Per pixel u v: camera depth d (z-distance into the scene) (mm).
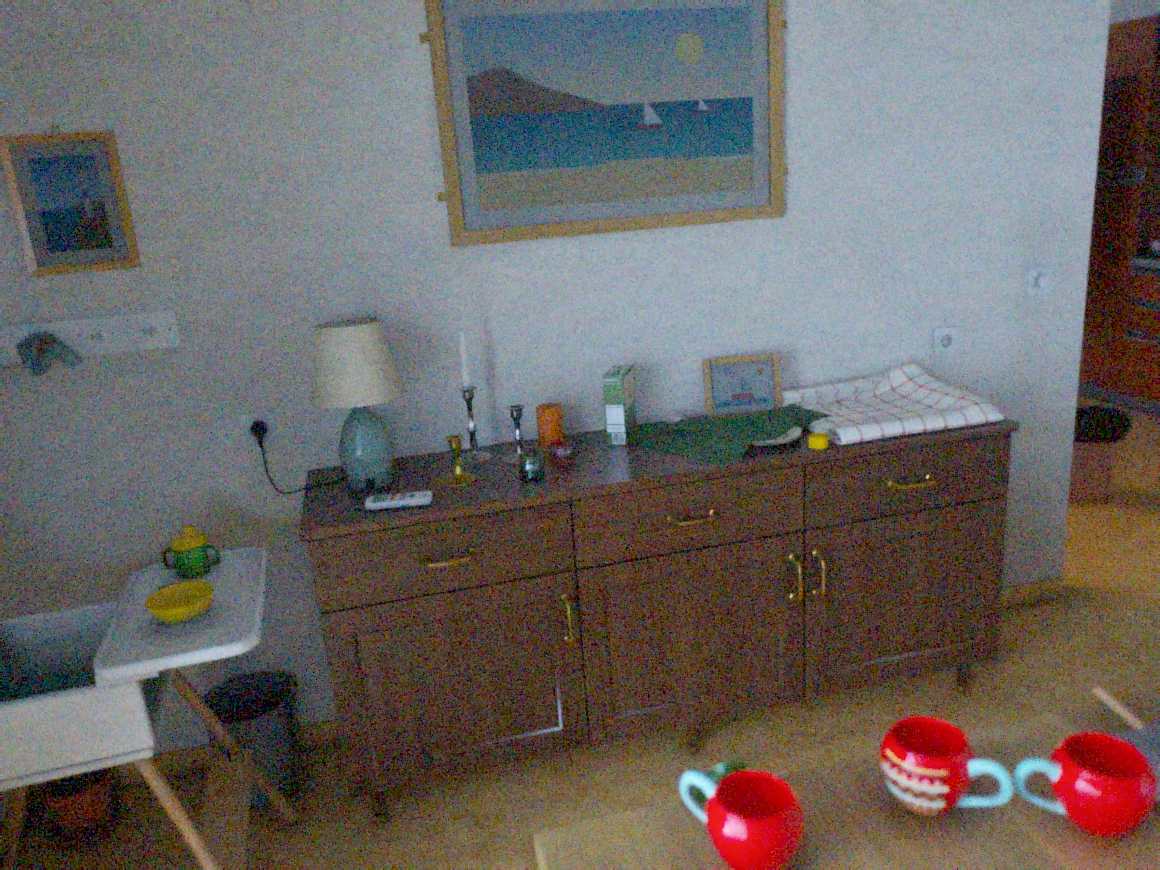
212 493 2308
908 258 2621
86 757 1594
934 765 1025
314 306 2253
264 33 2073
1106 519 3677
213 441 2276
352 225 2226
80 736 1581
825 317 2605
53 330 2104
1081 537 3528
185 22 2029
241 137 2116
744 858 955
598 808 2218
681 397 2558
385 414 2365
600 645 2181
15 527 2214
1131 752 1025
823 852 1015
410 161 2221
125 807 2354
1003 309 2744
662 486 2115
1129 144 4855
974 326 2734
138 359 2184
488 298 2353
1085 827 1006
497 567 2063
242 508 2337
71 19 1975
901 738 1121
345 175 2193
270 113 2118
